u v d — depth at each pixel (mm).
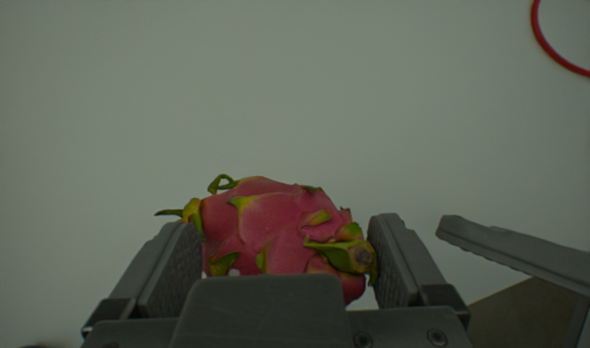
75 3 334
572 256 101
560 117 379
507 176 368
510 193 367
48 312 313
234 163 339
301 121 349
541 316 1178
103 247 322
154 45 339
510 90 375
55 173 322
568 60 385
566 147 378
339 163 350
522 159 371
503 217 365
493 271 359
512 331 1164
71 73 329
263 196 151
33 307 312
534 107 377
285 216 141
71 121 326
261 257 126
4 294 310
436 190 359
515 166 370
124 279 100
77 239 320
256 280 62
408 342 71
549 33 385
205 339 51
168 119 336
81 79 330
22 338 309
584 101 384
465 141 366
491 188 365
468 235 115
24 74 325
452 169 362
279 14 354
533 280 1184
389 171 355
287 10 355
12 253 313
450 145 364
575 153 378
